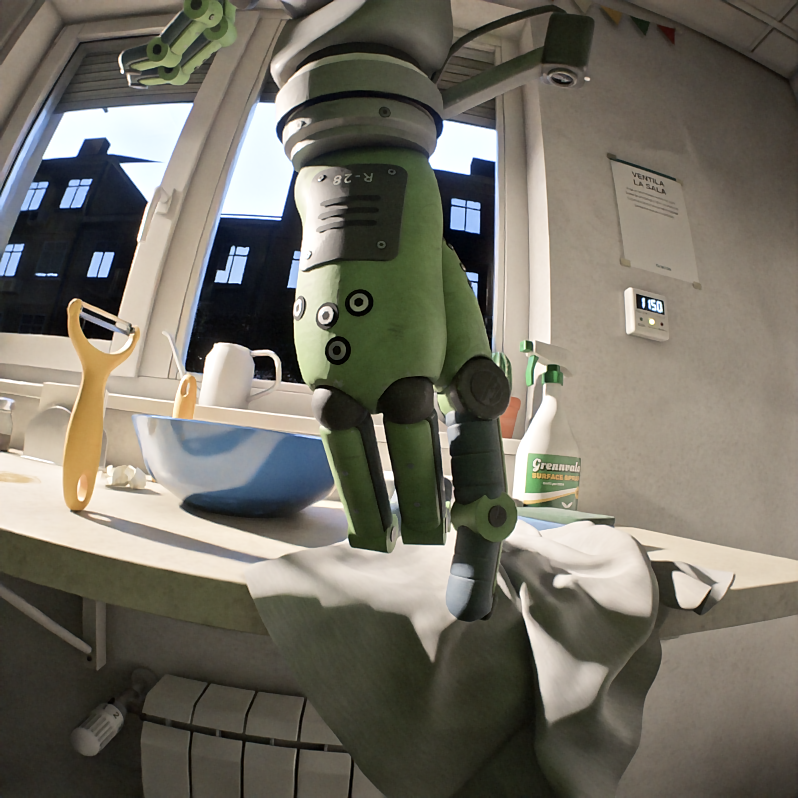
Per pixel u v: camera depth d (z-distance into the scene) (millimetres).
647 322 695
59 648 542
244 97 827
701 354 730
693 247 768
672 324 731
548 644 169
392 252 114
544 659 167
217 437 306
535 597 184
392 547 157
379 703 175
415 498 132
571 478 551
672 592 189
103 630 549
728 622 201
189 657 568
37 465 438
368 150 125
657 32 897
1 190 741
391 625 180
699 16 878
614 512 666
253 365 675
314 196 125
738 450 710
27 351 681
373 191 118
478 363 130
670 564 222
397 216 117
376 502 140
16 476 327
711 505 688
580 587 200
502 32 922
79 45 822
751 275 780
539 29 831
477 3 840
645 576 192
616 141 789
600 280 726
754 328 758
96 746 370
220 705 485
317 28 109
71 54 812
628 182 770
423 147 129
